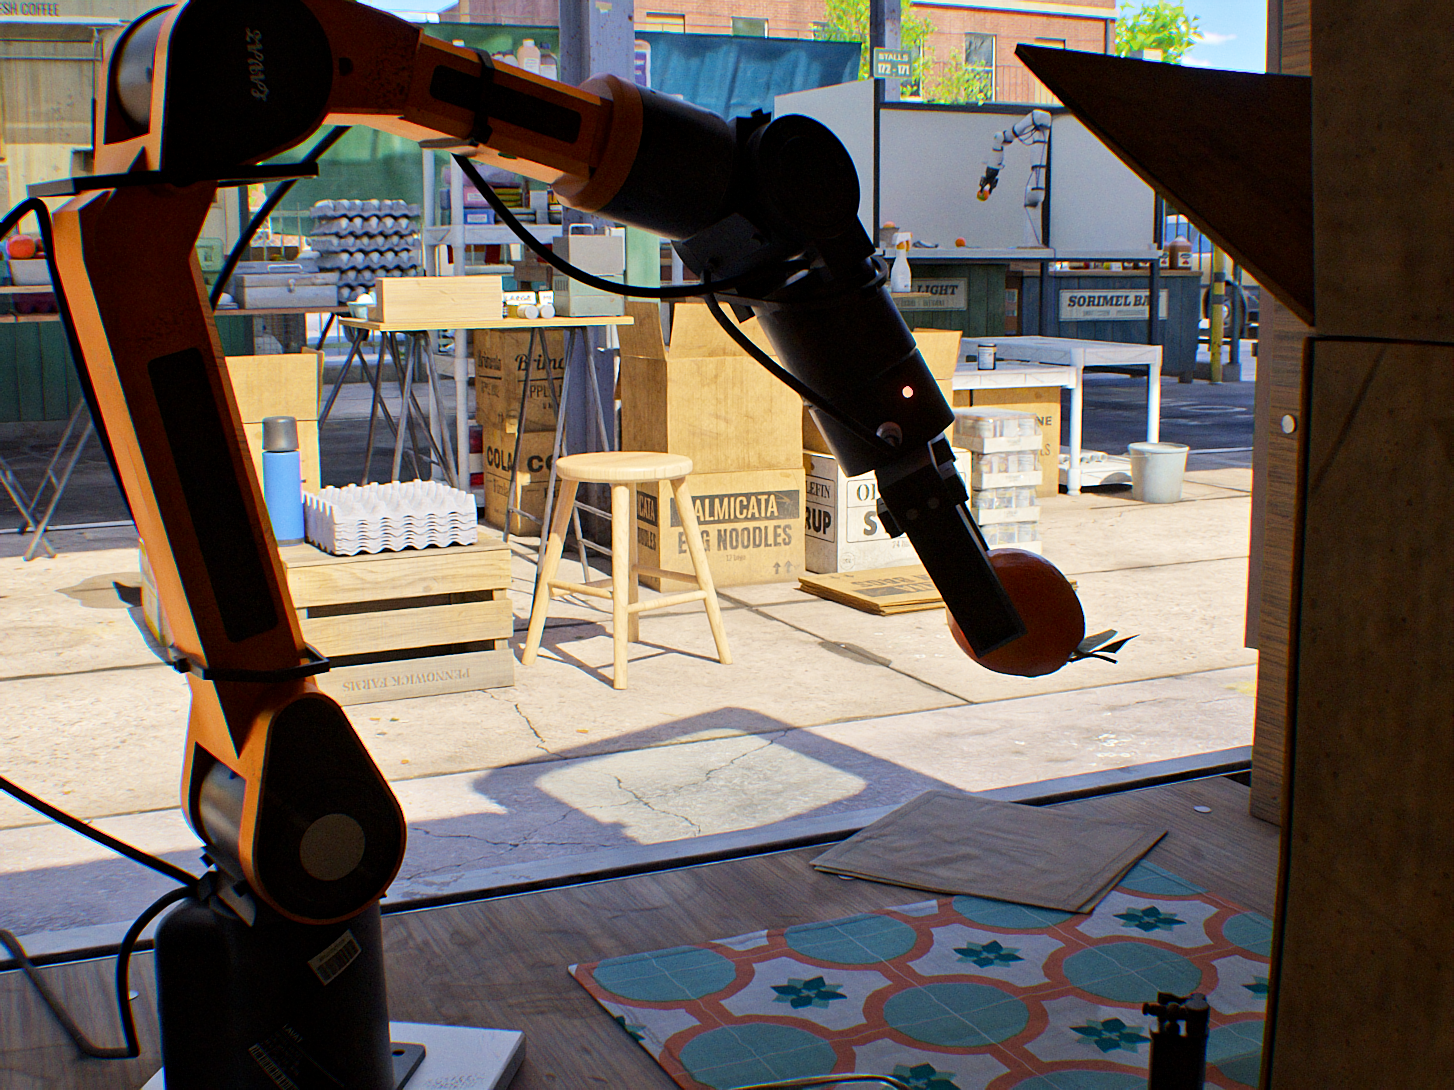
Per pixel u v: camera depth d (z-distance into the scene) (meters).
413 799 2.795
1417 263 0.376
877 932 0.890
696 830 2.645
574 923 0.908
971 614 0.761
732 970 0.841
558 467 3.598
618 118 0.680
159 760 3.005
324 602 3.321
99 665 3.710
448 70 0.640
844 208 0.742
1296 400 1.007
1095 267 11.700
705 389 4.469
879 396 0.746
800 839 1.043
